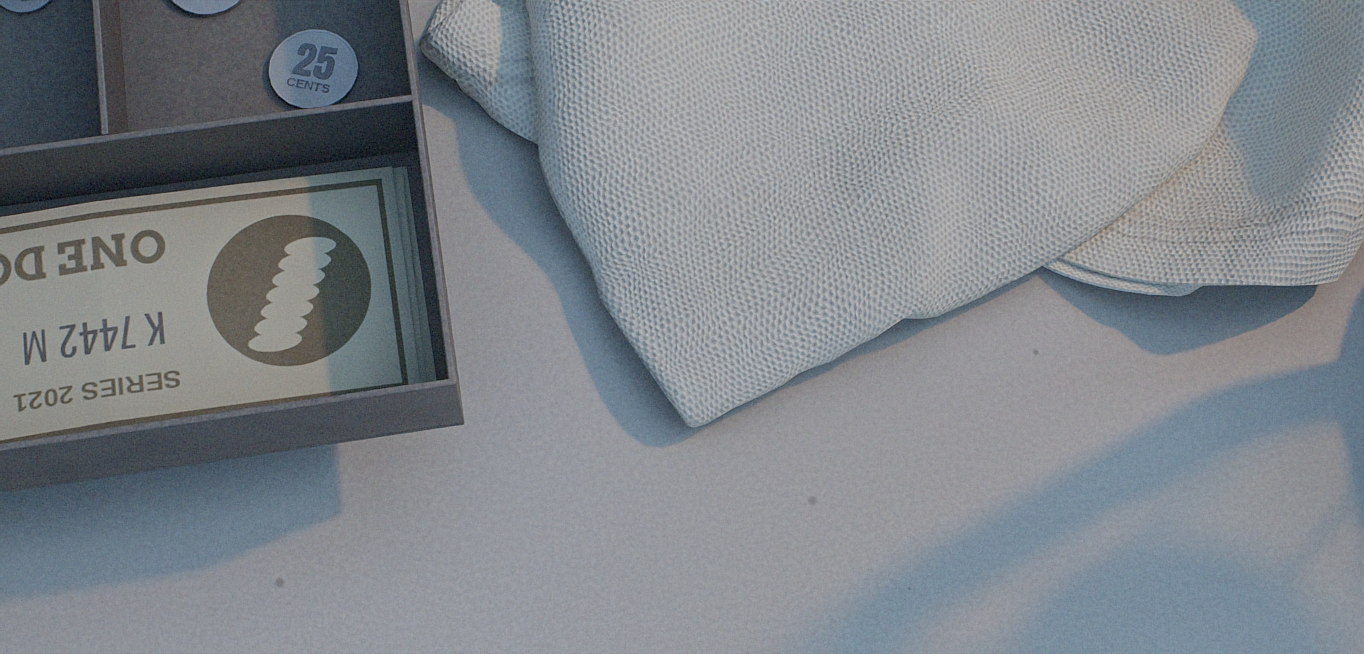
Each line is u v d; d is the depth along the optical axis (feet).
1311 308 1.861
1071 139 1.838
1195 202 1.874
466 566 1.747
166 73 1.795
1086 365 1.833
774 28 1.884
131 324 1.689
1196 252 1.824
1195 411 1.821
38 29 1.807
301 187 1.748
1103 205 1.837
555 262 1.853
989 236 1.810
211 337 1.690
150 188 1.755
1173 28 1.903
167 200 1.733
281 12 1.821
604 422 1.799
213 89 1.791
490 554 1.752
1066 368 1.832
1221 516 1.786
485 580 1.744
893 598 1.750
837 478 1.787
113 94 1.721
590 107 1.813
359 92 1.795
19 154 1.664
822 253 1.797
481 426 1.794
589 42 1.824
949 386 1.822
